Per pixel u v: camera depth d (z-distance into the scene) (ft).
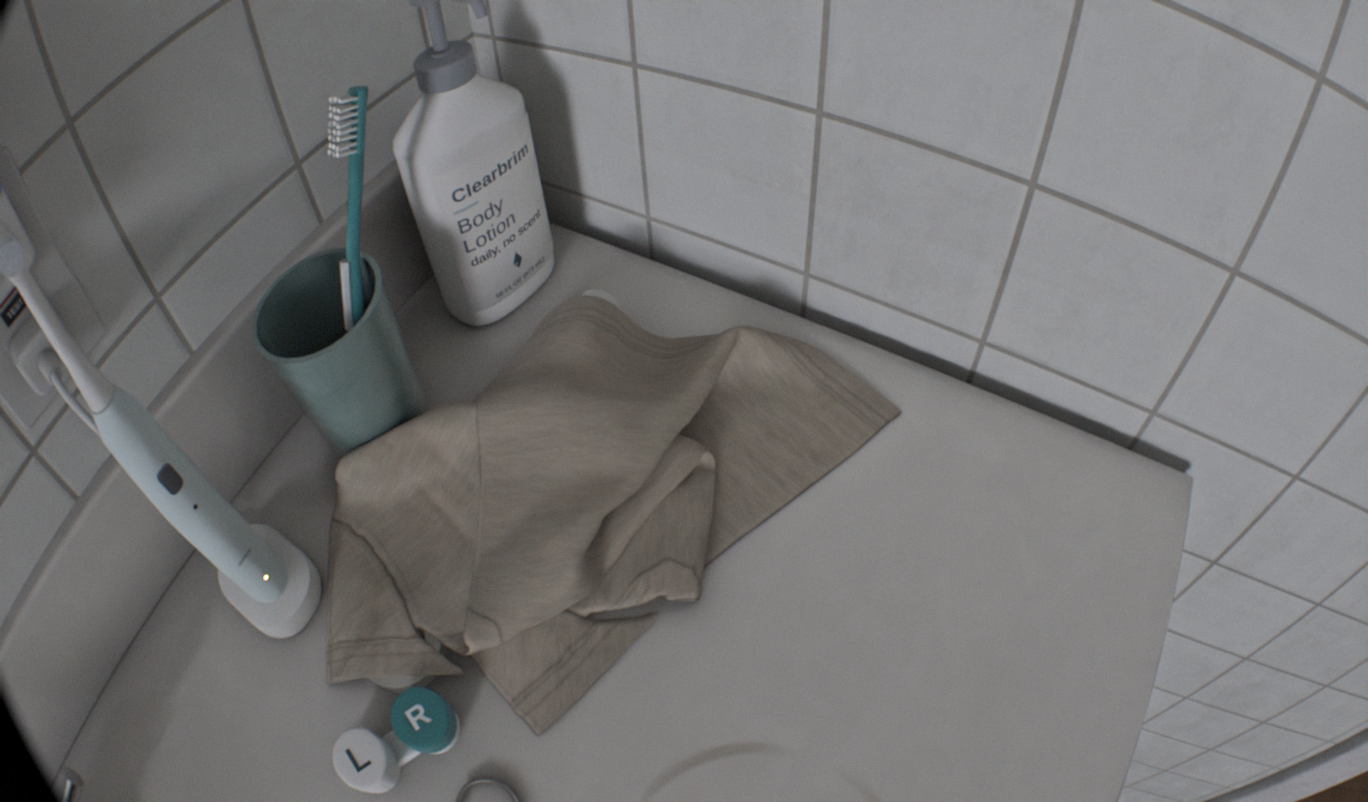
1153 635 1.022
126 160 0.775
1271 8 0.675
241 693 0.921
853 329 1.481
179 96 0.828
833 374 1.356
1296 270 0.890
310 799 0.828
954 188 1.143
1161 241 1.004
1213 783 2.183
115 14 0.649
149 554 0.962
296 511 1.154
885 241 1.289
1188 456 1.248
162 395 0.964
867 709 0.979
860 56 1.060
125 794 0.736
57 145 0.638
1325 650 1.371
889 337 1.447
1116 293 1.112
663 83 1.275
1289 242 0.871
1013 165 1.059
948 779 0.904
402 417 1.171
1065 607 1.067
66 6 0.556
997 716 0.961
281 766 0.854
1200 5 0.735
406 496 1.168
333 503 1.170
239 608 0.973
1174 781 2.310
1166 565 1.101
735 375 1.344
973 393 1.339
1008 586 1.097
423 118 1.120
